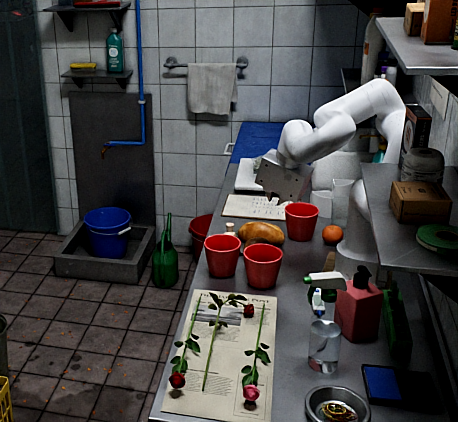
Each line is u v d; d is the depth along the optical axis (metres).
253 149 2.878
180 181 3.552
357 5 2.341
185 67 3.278
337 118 1.491
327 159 2.152
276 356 1.441
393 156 1.449
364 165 1.416
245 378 1.351
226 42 3.164
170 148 3.488
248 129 3.152
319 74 3.094
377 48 1.959
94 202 3.767
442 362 1.317
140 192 3.647
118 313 3.116
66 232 3.927
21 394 2.613
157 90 3.374
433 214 1.127
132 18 3.255
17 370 2.758
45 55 3.483
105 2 3.078
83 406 2.525
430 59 0.924
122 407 2.507
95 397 2.569
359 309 1.432
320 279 1.297
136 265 3.306
